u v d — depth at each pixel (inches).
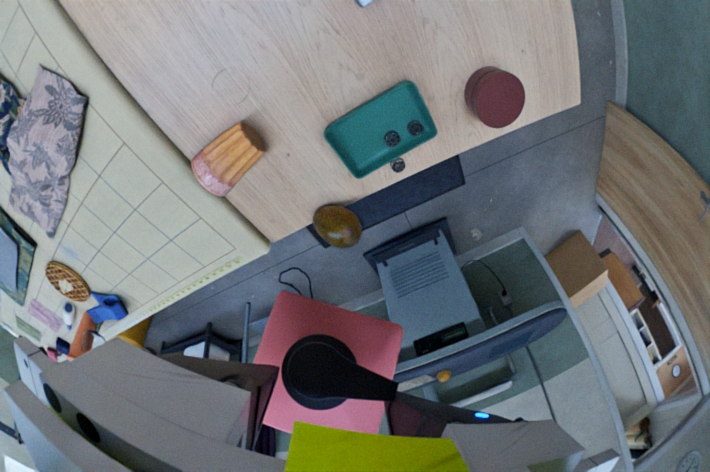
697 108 18.74
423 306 62.31
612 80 42.63
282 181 18.86
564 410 45.82
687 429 18.73
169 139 14.99
